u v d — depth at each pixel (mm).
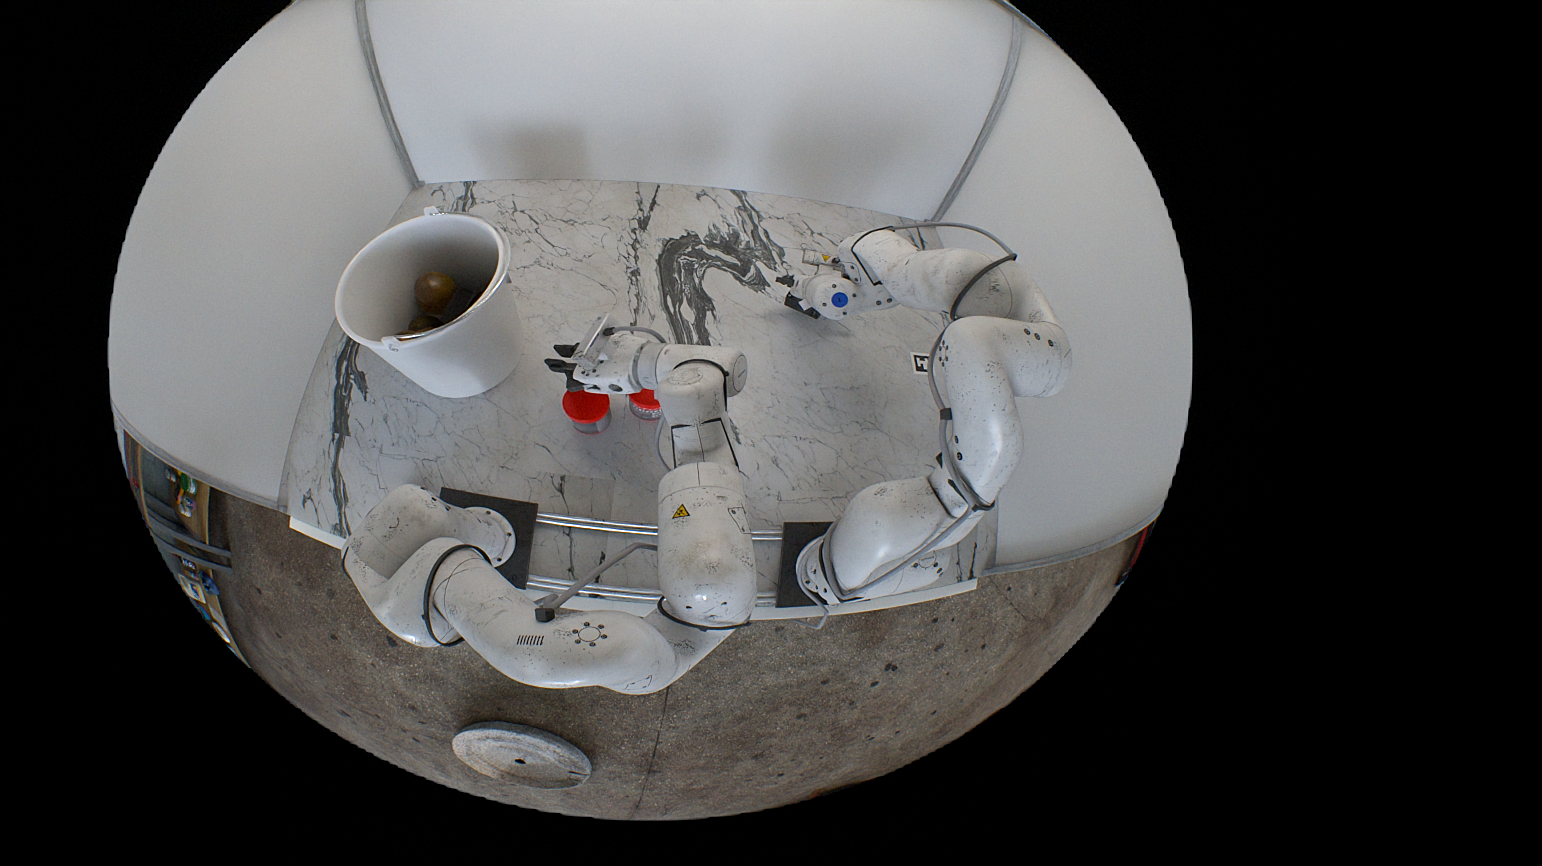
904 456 810
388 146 1004
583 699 1140
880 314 985
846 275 741
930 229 1156
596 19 703
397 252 774
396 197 1131
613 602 675
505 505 734
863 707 1046
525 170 1172
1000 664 991
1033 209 675
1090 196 453
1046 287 665
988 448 305
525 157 1125
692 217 1124
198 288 465
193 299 455
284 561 1293
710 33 726
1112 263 430
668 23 709
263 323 688
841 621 1306
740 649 1269
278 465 734
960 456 335
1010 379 312
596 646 257
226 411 572
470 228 761
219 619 727
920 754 598
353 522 713
